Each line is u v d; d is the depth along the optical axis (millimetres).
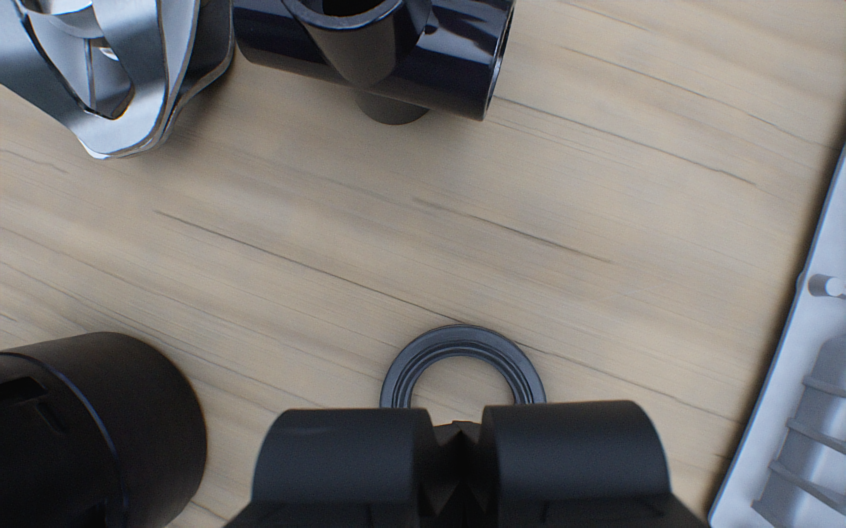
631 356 161
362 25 97
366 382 169
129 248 177
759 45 156
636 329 161
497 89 164
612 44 160
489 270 165
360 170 169
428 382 167
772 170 156
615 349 162
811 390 145
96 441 123
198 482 171
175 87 146
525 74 163
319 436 59
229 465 175
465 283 166
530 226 164
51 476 106
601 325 162
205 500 176
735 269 158
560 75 162
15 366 123
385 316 169
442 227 166
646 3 159
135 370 155
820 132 154
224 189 173
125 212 177
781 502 140
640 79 160
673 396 160
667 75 159
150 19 125
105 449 125
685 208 159
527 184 164
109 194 178
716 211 158
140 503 133
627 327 161
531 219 164
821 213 149
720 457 159
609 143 161
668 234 160
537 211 163
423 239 167
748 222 157
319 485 56
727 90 157
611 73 161
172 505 154
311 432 60
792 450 144
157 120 143
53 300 181
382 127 168
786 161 155
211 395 175
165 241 176
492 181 165
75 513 110
